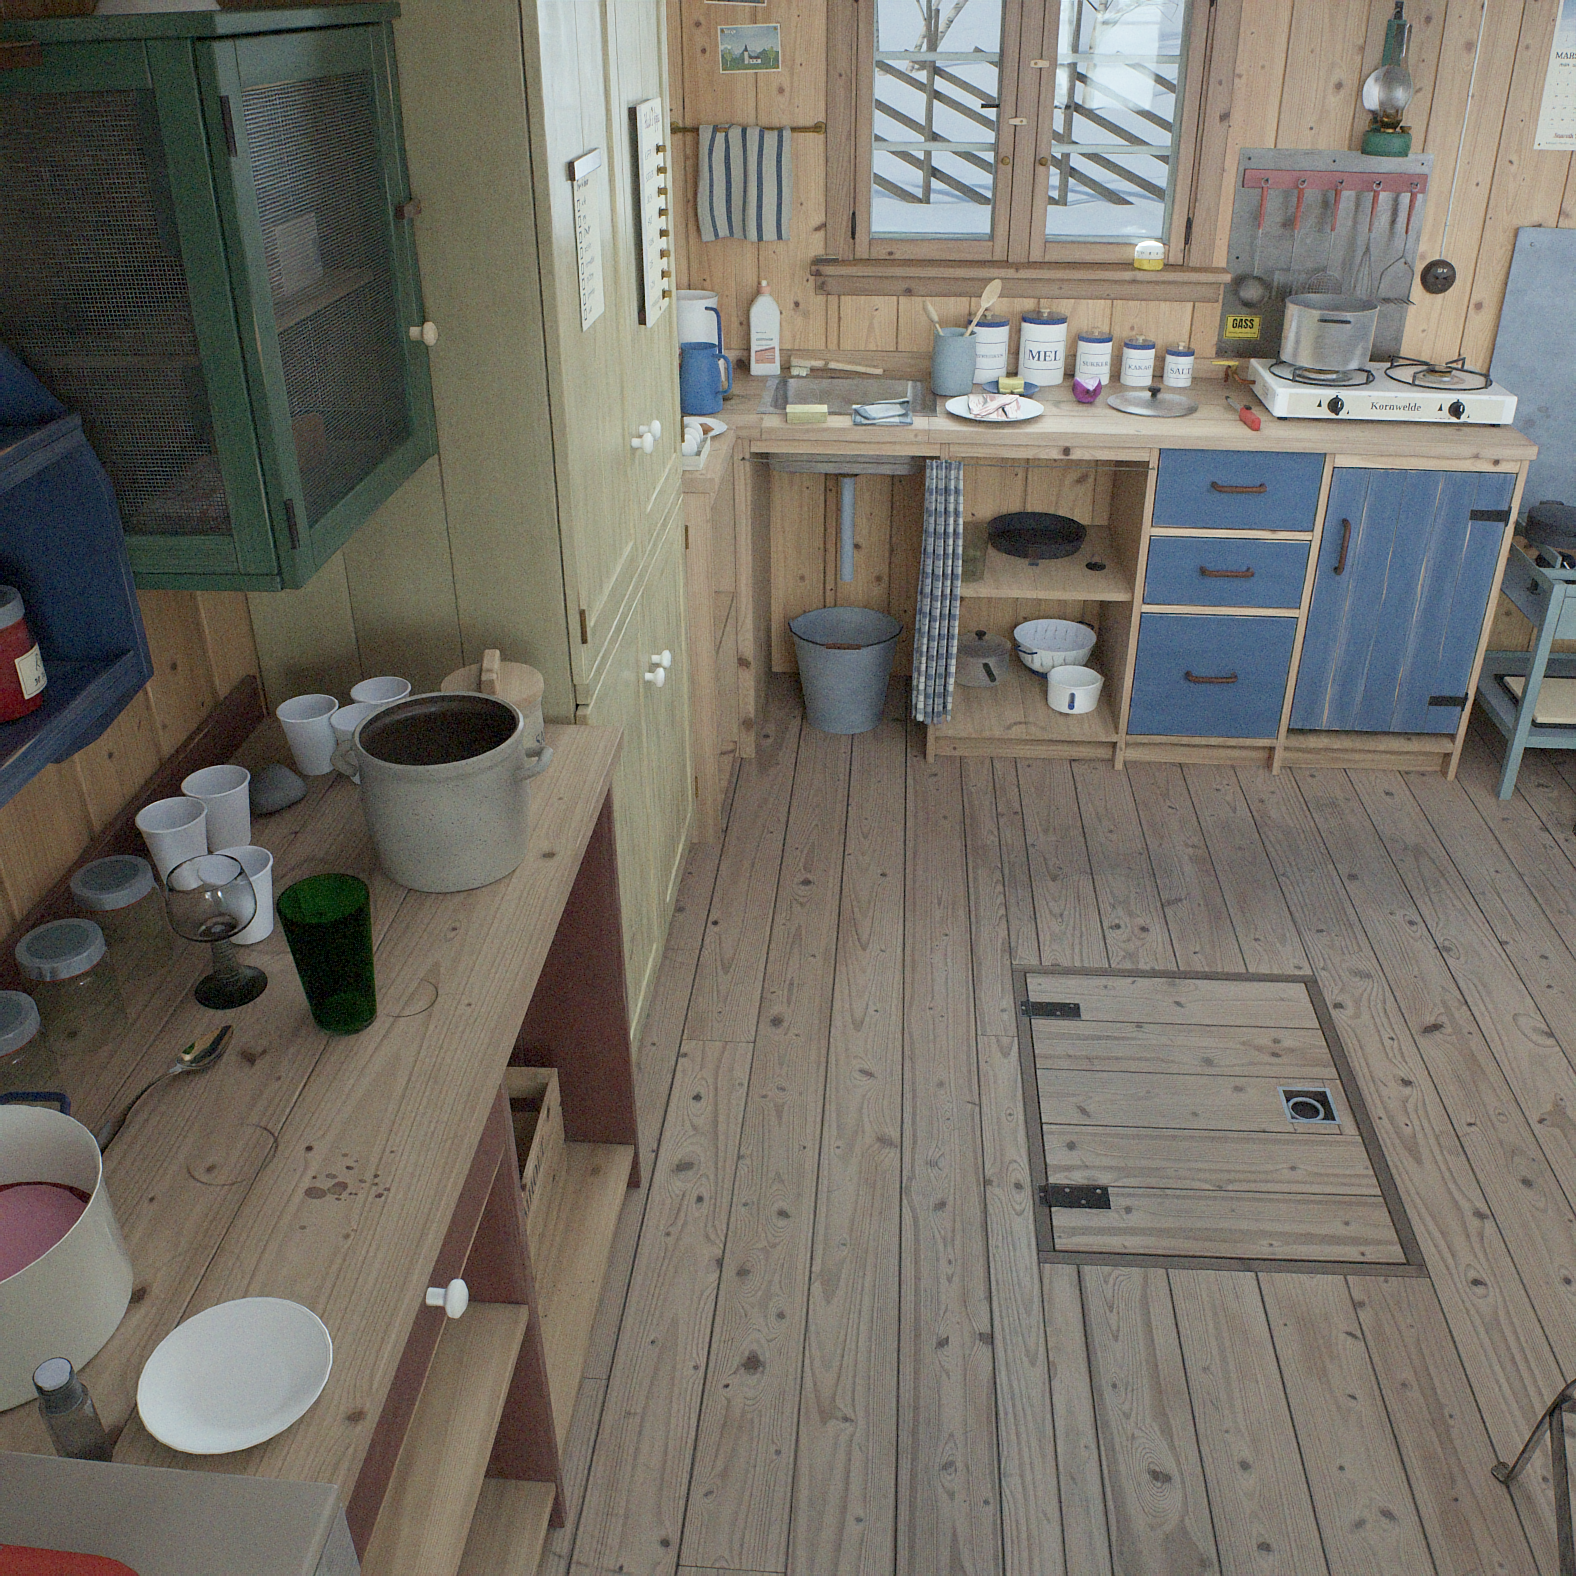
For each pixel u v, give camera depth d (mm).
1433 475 3280
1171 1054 2738
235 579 1421
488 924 1624
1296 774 3688
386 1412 1174
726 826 3474
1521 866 3303
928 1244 2332
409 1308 1166
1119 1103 2621
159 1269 1186
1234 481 3324
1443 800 3570
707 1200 2418
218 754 1928
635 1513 1915
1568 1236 2323
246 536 1397
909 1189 2439
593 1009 2260
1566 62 3299
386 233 1640
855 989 2920
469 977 1539
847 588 4091
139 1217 1236
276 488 1373
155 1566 800
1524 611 3468
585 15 1921
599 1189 2304
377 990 1519
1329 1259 2292
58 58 1193
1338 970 2964
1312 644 3504
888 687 4139
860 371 3724
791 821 3494
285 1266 1190
